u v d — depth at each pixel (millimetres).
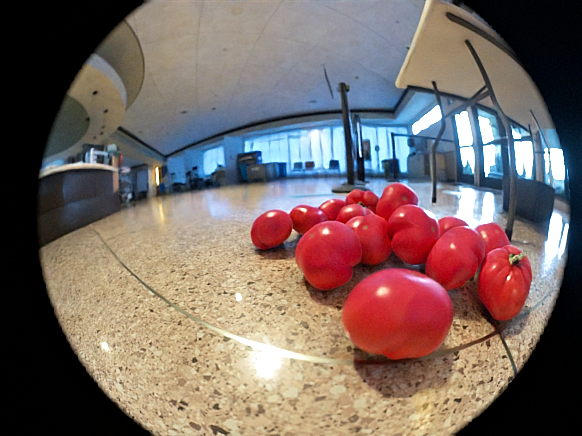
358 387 78
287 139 9036
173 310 158
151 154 8089
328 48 2676
